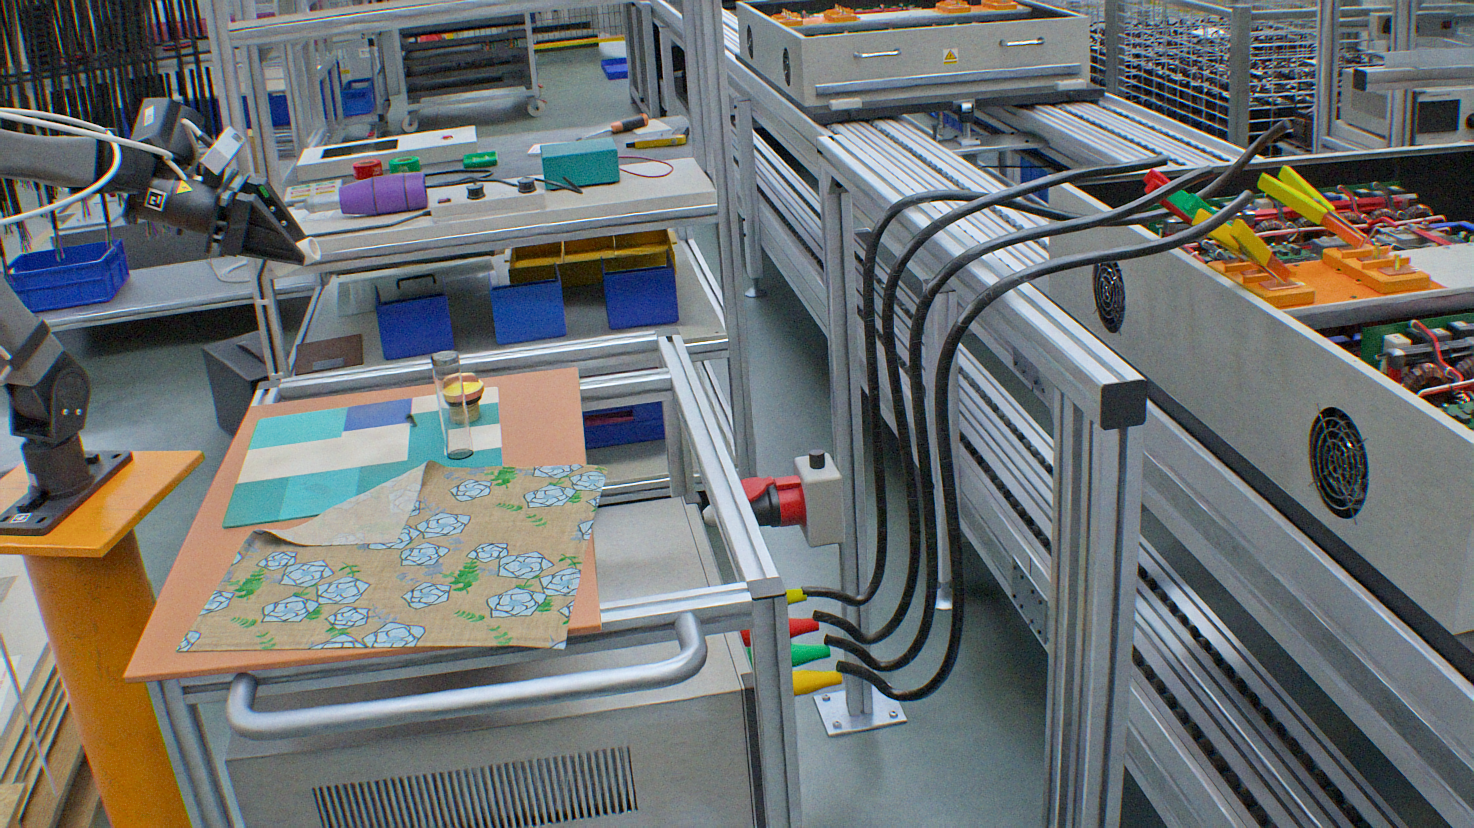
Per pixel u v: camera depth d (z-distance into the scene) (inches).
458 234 109.40
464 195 117.25
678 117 142.48
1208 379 62.17
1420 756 46.58
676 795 54.07
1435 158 82.71
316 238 107.94
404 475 54.11
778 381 153.08
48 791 81.87
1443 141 112.52
